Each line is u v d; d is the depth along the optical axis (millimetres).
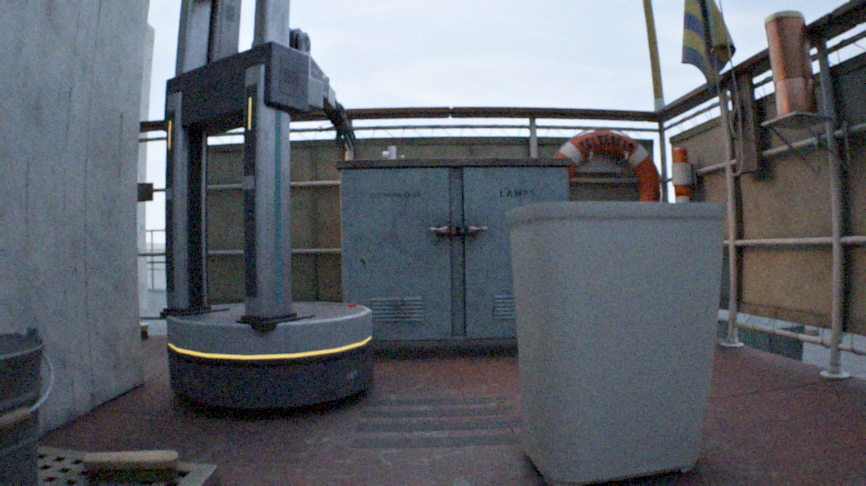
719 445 990
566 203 842
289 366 1320
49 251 1158
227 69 1374
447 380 1739
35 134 1089
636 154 2516
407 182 2083
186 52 1493
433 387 1652
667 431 870
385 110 2562
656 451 871
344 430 1248
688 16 1871
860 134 1274
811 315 1518
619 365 859
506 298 2085
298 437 1192
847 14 1180
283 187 1361
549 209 855
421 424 1287
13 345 720
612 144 2519
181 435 1166
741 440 997
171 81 1506
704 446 998
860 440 879
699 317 866
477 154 2659
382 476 974
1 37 935
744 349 1914
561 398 867
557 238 855
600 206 843
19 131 1027
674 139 2535
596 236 848
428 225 2084
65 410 1177
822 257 1484
